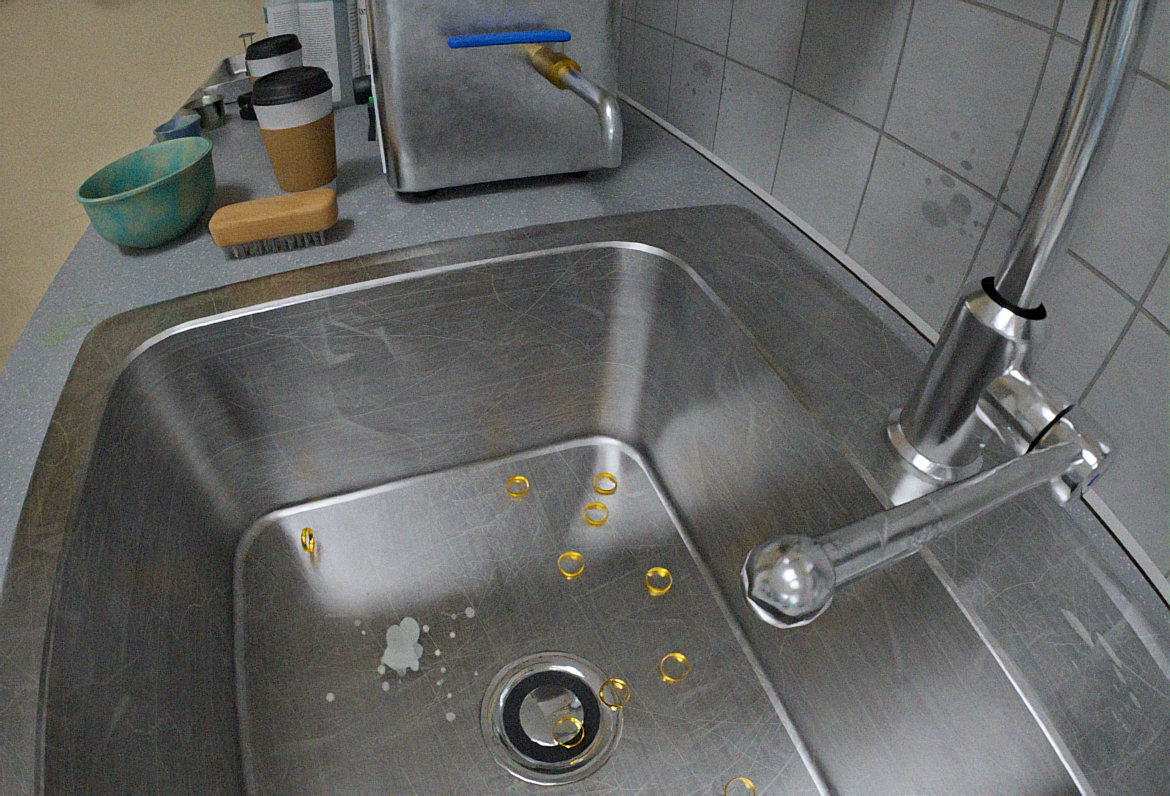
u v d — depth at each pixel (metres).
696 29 0.503
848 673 0.286
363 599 0.397
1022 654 0.191
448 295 0.387
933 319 0.342
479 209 0.443
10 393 0.279
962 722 0.211
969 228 0.298
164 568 0.298
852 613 0.280
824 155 0.399
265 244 0.390
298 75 0.394
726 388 0.366
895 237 0.356
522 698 0.353
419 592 0.405
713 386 0.381
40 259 0.993
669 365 0.435
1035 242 0.186
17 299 1.016
